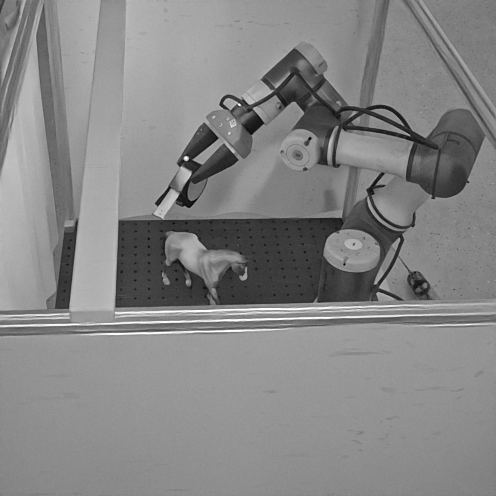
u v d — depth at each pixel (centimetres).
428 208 331.7
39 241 143.0
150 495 80.4
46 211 142.4
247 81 157.2
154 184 169.7
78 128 159.4
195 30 150.1
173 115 160.6
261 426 76.6
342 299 134.5
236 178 171.1
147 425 74.1
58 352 68.1
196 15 148.4
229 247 166.9
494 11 499.6
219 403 73.2
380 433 78.3
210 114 137.2
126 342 67.7
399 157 121.6
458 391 75.3
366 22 151.9
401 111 394.3
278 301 154.8
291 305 71.3
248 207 175.8
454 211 331.0
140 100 156.9
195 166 135.3
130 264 161.1
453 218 327.1
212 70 154.5
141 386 71.0
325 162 126.6
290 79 130.6
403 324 71.9
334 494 84.3
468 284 295.5
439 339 70.7
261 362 70.9
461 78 107.7
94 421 73.2
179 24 149.2
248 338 68.6
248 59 154.3
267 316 70.0
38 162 135.3
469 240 316.2
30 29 112.5
